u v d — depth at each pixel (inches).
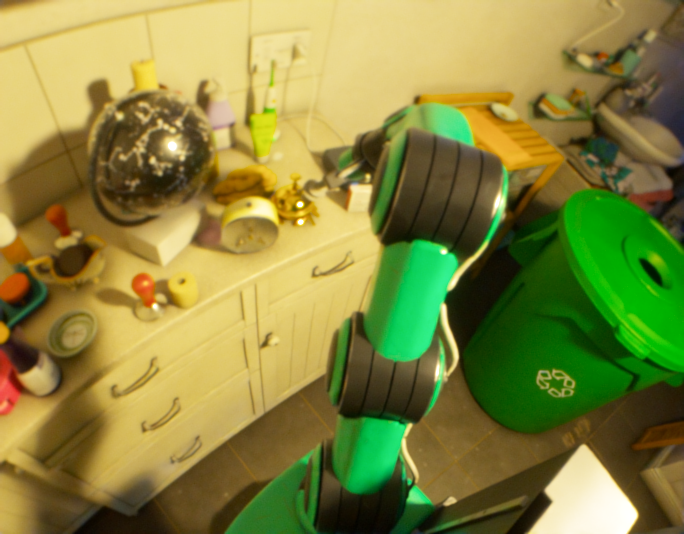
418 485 63.27
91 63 12.73
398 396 13.44
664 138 61.16
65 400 19.97
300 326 39.66
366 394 13.17
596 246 38.26
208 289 23.81
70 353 19.23
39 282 18.47
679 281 42.69
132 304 21.76
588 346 44.35
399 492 17.33
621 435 80.51
